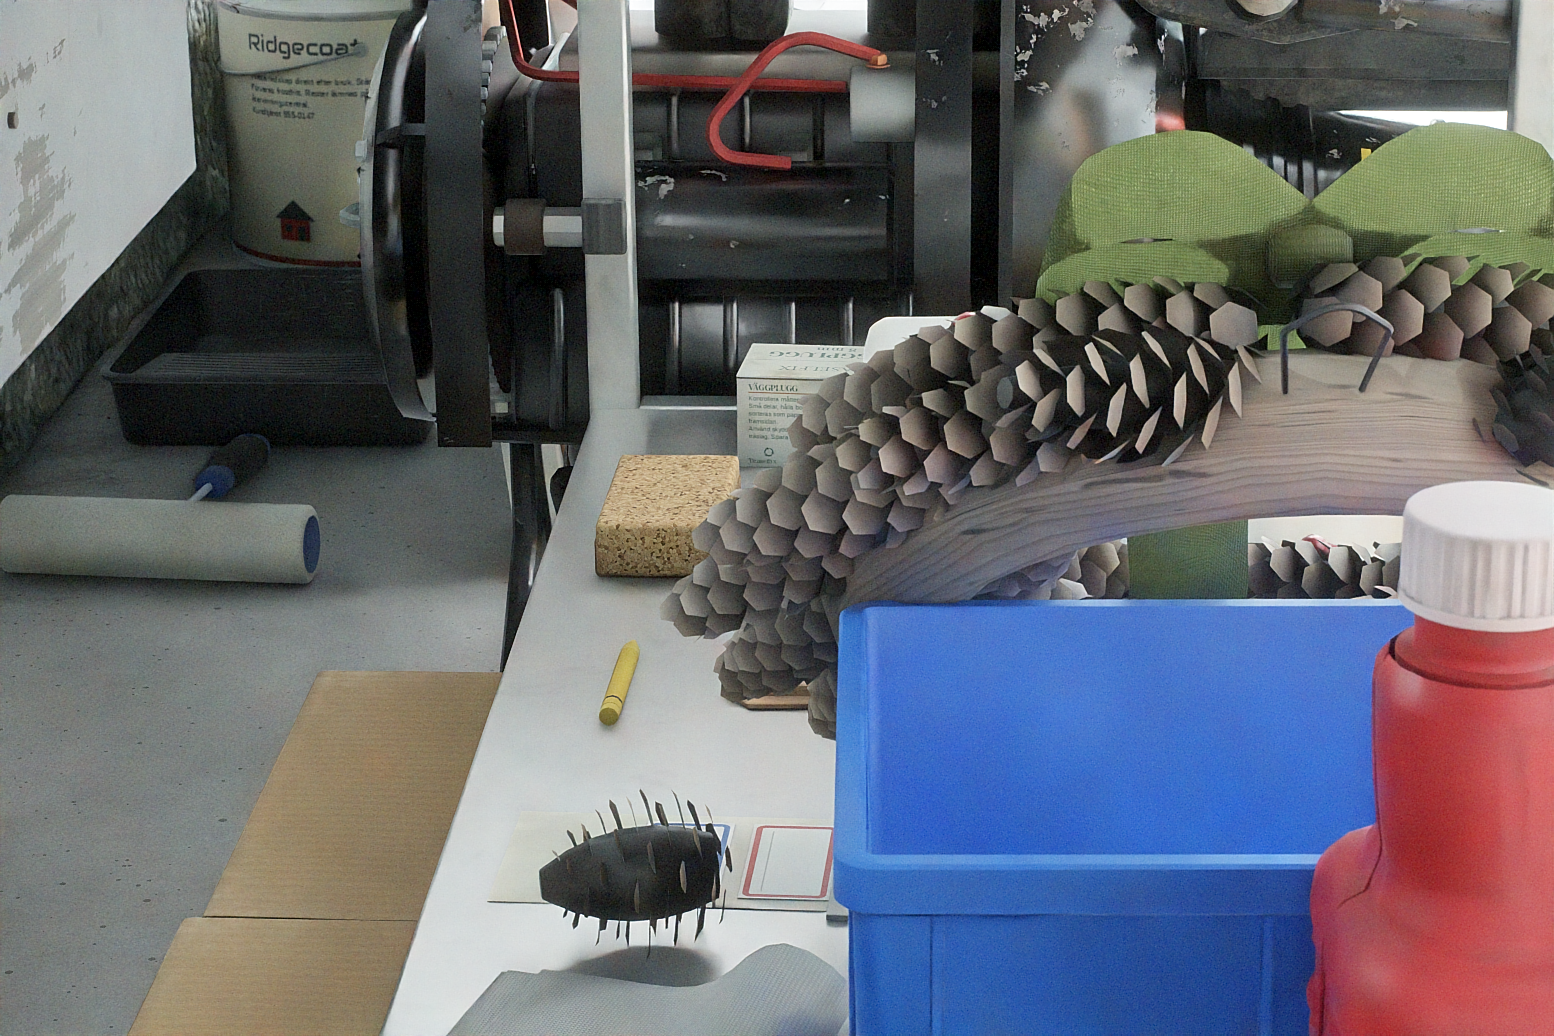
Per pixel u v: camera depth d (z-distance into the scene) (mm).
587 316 1945
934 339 1131
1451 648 862
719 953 1306
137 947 1963
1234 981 995
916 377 1133
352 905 1535
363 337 3115
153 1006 1411
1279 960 992
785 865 1377
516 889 1360
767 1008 1208
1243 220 1106
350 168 3301
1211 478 1088
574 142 2053
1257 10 1886
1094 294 1113
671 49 2054
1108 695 1181
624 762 1480
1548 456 1068
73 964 1943
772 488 1159
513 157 2059
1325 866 929
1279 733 1184
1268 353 1103
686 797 1444
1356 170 1096
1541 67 1867
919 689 1182
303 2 3318
